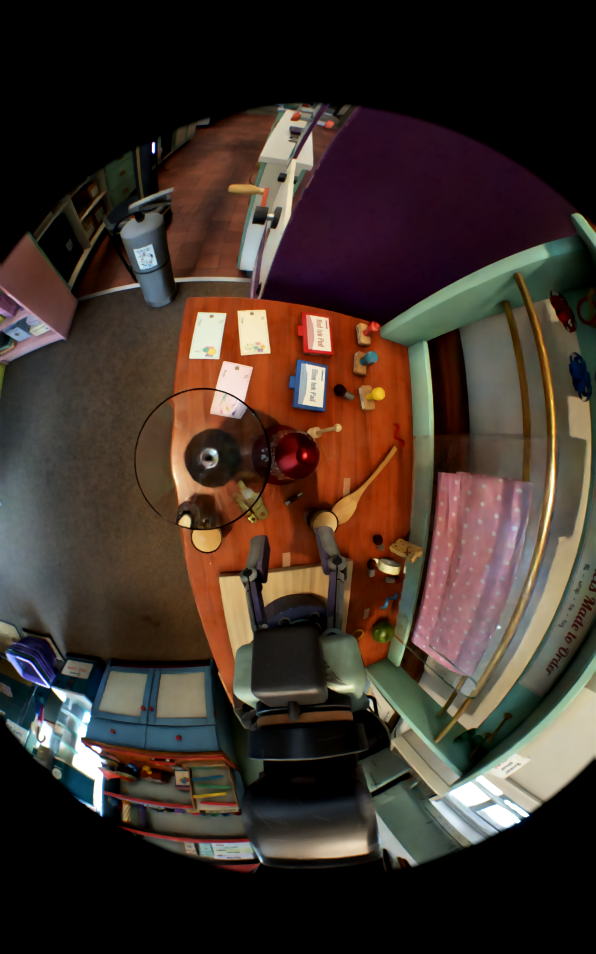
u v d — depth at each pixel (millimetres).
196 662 1272
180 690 953
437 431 528
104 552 978
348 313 489
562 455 253
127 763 361
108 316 753
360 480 482
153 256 498
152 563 1109
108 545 987
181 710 805
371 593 546
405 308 435
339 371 429
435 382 508
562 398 232
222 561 398
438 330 375
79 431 833
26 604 655
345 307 461
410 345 471
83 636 902
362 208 159
